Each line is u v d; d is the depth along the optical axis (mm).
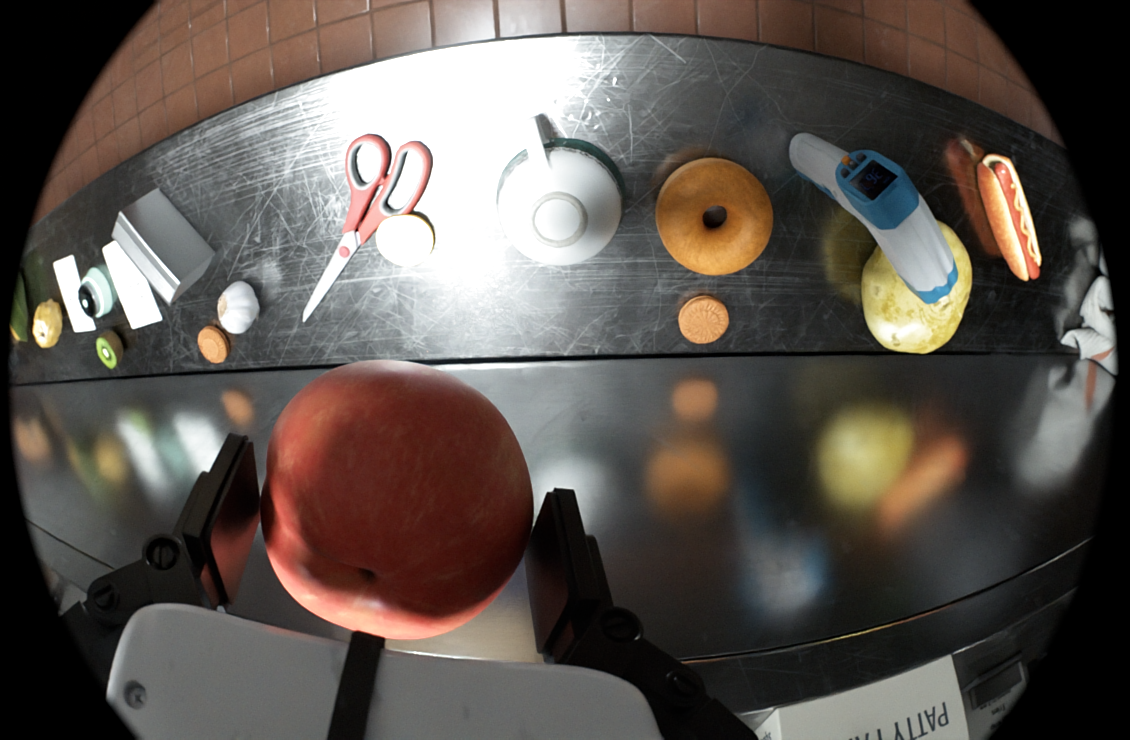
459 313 459
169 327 473
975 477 315
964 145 318
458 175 383
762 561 294
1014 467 312
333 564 112
